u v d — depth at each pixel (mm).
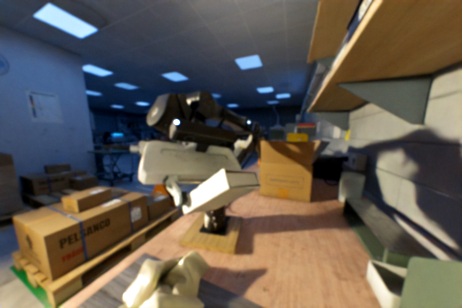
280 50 3121
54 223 1128
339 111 1074
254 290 296
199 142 268
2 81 2475
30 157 2792
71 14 2210
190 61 3612
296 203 676
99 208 1360
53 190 2631
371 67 396
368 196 739
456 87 369
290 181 698
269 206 646
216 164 304
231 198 231
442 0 199
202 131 253
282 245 418
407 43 292
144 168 219
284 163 697
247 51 3162
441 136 397
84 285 1134
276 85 5312
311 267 349
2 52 2459
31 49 2724
